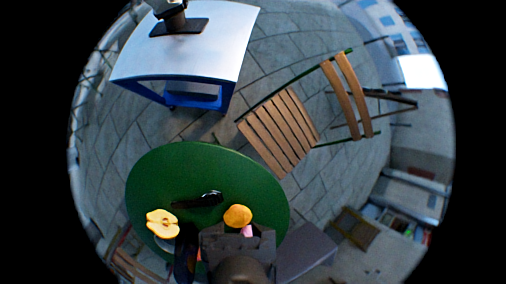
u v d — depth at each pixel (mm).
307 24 1032
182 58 205
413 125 2043
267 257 103
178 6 77
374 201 2043
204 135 890
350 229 1352
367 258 721
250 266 78
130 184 188
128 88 221
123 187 619
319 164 1323
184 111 806
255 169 304
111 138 523
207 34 211
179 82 506
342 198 1669
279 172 613
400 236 514
